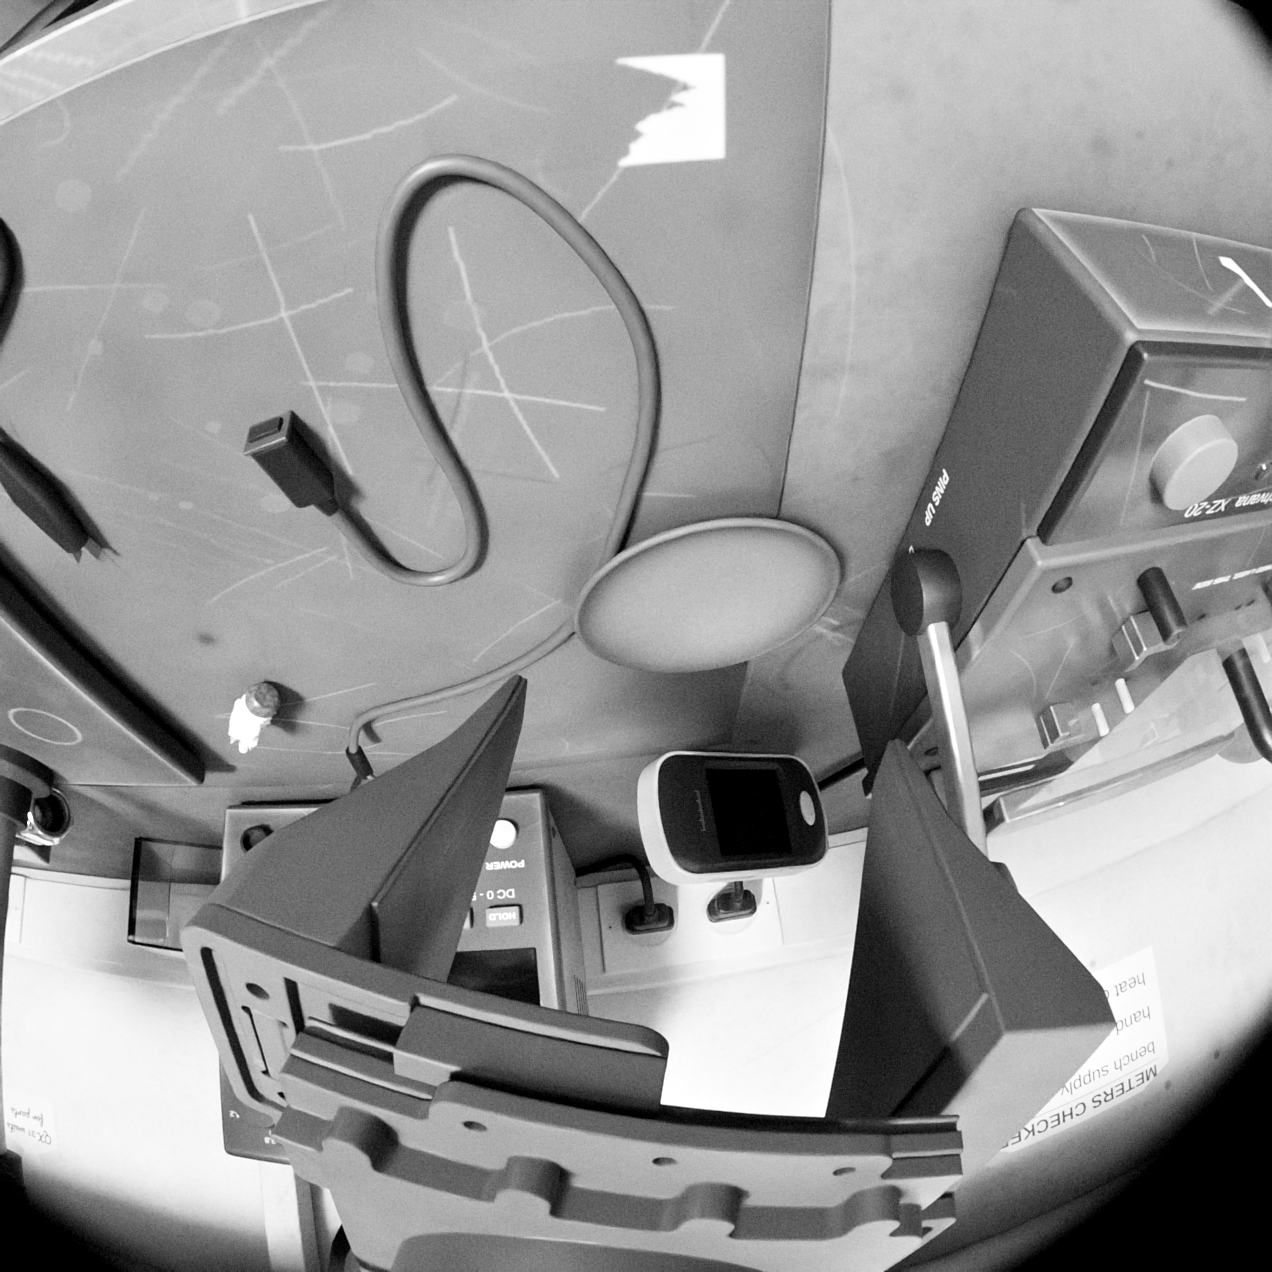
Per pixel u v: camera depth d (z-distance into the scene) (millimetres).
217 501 187
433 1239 66
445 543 209
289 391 162
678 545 206
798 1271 59
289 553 206
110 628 229
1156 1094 354
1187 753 216
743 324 159
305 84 108
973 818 163
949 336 166
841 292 156
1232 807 480
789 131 123
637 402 175
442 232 136
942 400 183
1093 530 139
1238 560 155
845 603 257
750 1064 461
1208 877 463
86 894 521
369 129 117
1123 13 95
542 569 222
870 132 125
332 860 95
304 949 79
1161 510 136
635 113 120
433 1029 72
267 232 130
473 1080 68
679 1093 454
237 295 140
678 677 283
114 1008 502
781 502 211
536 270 145
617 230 139
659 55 111
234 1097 250
